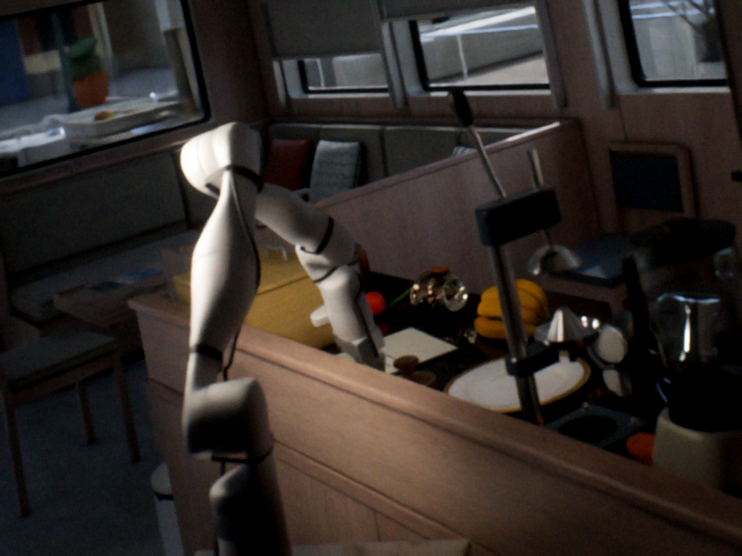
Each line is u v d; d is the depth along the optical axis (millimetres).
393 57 5987
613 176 4764
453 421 1791
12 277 6214
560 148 4883
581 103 4917
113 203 6482
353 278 2151
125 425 4695
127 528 4145
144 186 6586
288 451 2316
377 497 2049
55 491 4599
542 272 1889
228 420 1609
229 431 1608
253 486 1609
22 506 4429
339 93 6724
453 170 4592
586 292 4330
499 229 1844
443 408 1840
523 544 1718
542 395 2131
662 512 1440
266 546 1621
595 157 4910
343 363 2134
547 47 4961
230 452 1625
